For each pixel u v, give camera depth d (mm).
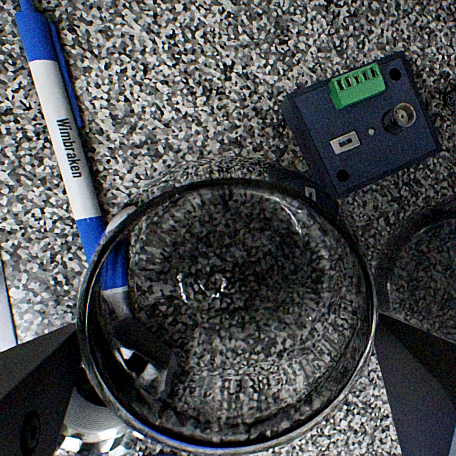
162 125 208
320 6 224
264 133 221
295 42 222
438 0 242
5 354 96
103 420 199
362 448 251
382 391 252
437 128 248
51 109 187
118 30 199
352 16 229
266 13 217
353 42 231
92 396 209
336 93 194
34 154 194
